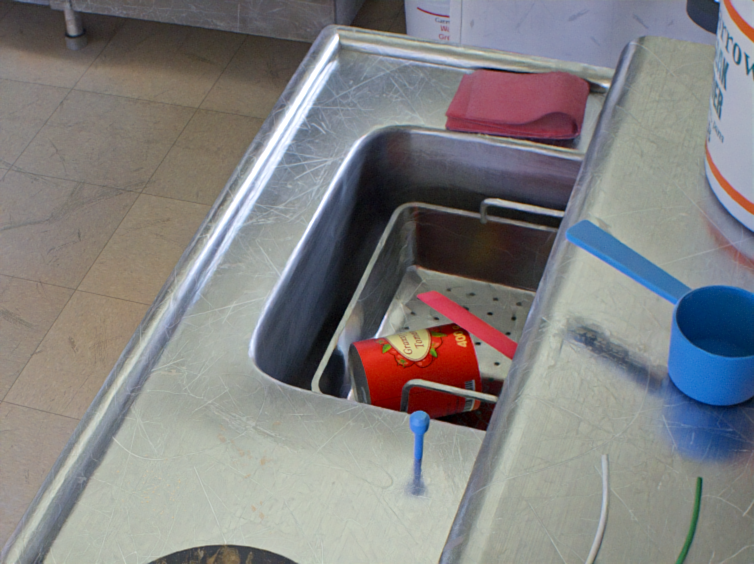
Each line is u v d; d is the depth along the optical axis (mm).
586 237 602
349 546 1151
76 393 2537
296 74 1556
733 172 630
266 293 1354
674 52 738
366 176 1536
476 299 1539
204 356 1306
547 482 556
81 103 3120
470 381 1371
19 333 2652
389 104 1535
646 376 588
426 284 1562
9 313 2690
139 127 3041
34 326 2660
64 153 3004
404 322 1525
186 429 1250
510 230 1495
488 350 1487
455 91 1542
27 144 3038
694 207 655
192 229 2802
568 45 2060
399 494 1182
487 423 1422
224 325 1331
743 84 595
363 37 1595
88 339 2624
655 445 563
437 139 1507
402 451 1212
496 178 1516
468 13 2085
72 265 2764
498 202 1457
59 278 2742
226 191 1429
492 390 1450
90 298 2697
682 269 628
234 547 1143
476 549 539
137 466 1227
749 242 637
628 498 547
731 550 527
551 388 588
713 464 555
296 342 1452
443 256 1553
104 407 1249
